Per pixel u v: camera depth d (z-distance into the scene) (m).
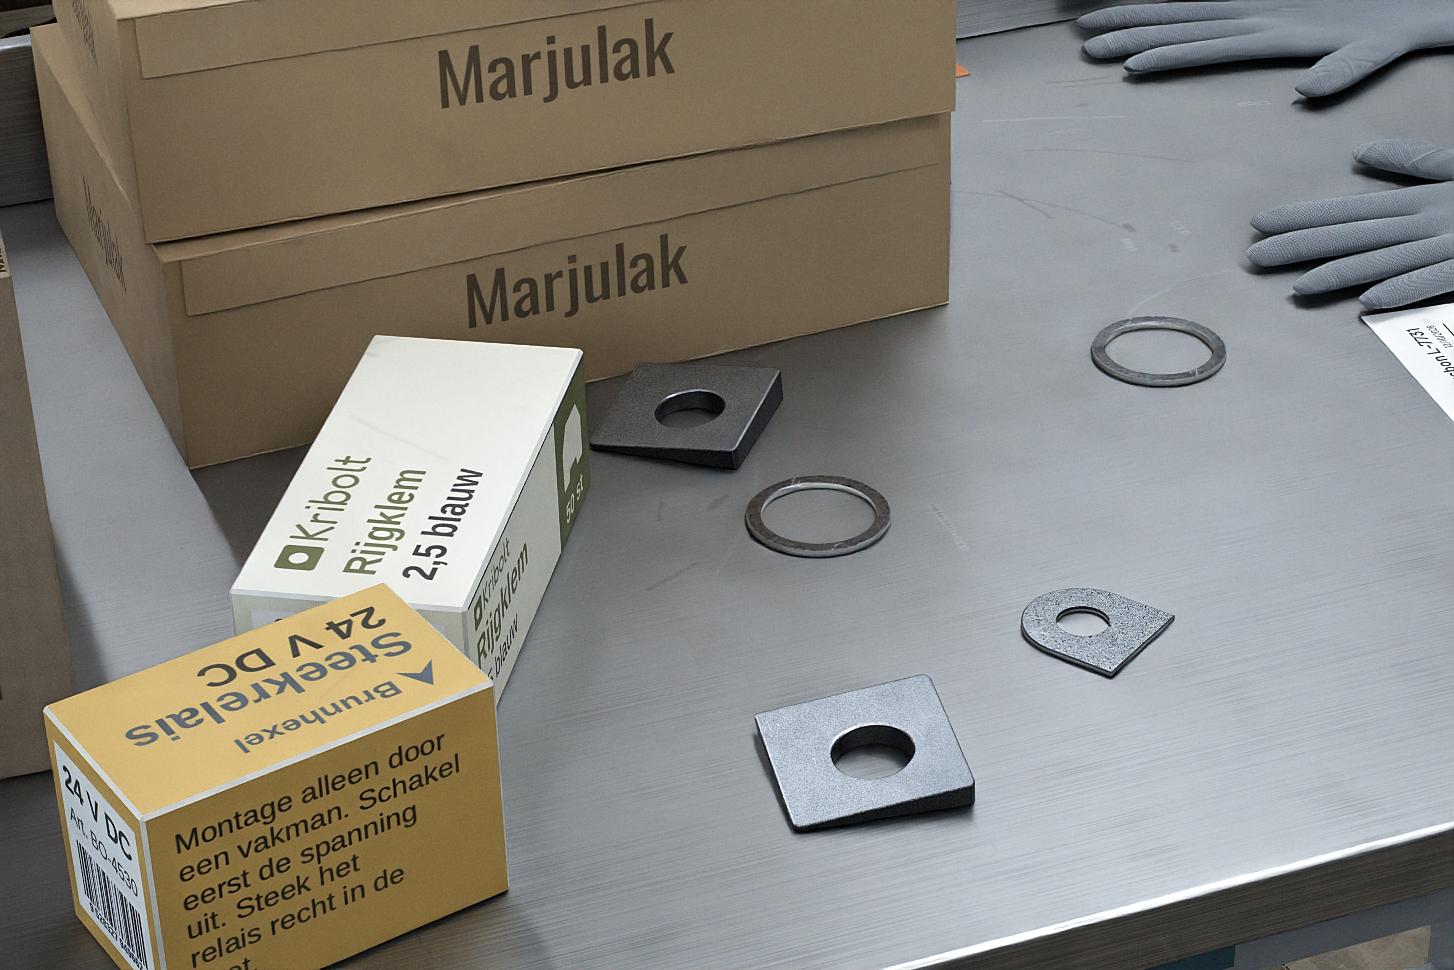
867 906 0.963
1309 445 1.179
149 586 1.120
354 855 0.932
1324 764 1.017
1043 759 1.023
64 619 1.006
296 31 1.122
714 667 1.070
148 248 1.161
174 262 1.143
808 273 1.245
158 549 1.140
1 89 1.344
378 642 0.953
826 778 1.008
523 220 1.185
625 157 1.187
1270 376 1.222
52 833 1.004
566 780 1.020
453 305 1.193
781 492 1.159
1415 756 1.019
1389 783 1.008
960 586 1.107
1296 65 1.457
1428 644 1.071
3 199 1.367
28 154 1.362
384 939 0.953
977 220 1.337
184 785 0.896
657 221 1.209
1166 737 1.031
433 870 0.952
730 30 1.175
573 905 0.967
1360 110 1.416
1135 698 1.049
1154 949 0.969
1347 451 1.175
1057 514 1.144
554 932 0.957
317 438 1.092
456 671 0.939
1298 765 1.017
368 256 1.168
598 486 1.168
